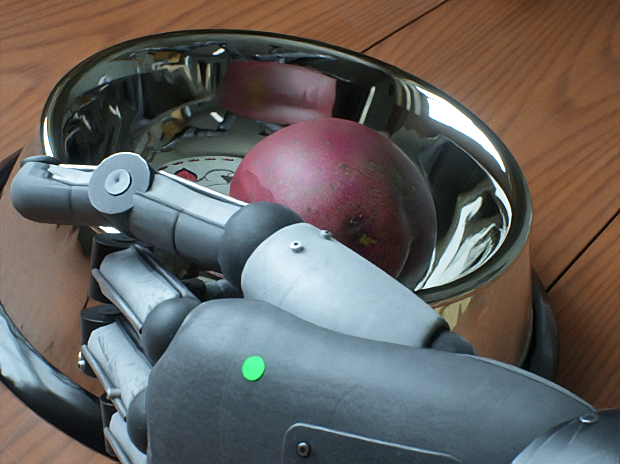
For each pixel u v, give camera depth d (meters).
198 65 0.551
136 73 0.532
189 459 0.287
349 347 0.274
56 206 0.331
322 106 0.568
